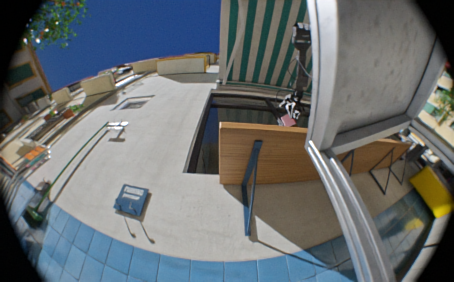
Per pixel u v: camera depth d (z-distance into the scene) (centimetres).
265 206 60.6
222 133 42.6
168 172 72.7
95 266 21.5
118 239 36.0
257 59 166.3
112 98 176.2
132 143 88.9
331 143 20.1
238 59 167.9
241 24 115.5
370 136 18.7
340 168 17.3
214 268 35.7
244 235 48.6
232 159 52.7
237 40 134.3
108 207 46.6
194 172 88.2
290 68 172.8
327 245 39.7
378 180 68.2
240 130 41.8
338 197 14.7
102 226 37.7
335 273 27.5
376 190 60.6
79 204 40.5
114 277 21.9
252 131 42.1
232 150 48.7
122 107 161.9
